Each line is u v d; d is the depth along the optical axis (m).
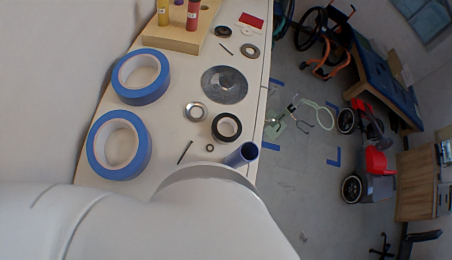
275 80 1.547
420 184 1.217
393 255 1.035
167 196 0.072
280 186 1.278
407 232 1.363
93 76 0.259
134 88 0.284
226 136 0.314
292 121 1.461
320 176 1.377
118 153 0.283
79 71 0.212
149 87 0.290
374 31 1.418
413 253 1.058
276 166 1.315
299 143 1.416
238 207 0.065
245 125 0.350
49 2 0.083
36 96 0.129
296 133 1.436
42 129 0.155
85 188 0.051
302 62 1.636
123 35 0.307
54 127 0.183
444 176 0.981
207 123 0.335
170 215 0.052
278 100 1.489
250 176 0.325
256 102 0.370
